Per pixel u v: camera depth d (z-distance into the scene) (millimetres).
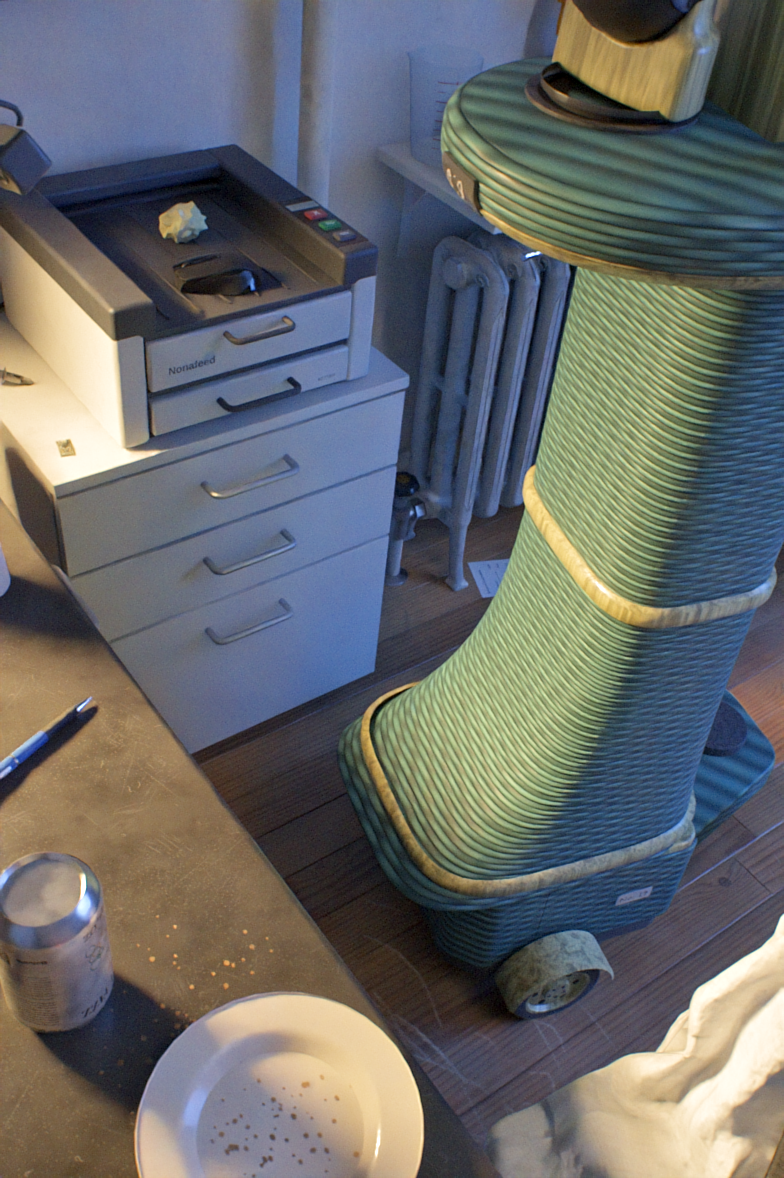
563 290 1891
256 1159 695
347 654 1888
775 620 2231
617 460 1150
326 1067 740
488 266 1807
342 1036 745
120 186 1511
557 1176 947
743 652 2157
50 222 1401
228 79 1627
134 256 1442
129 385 1336
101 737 926
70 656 987
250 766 1856
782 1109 891
